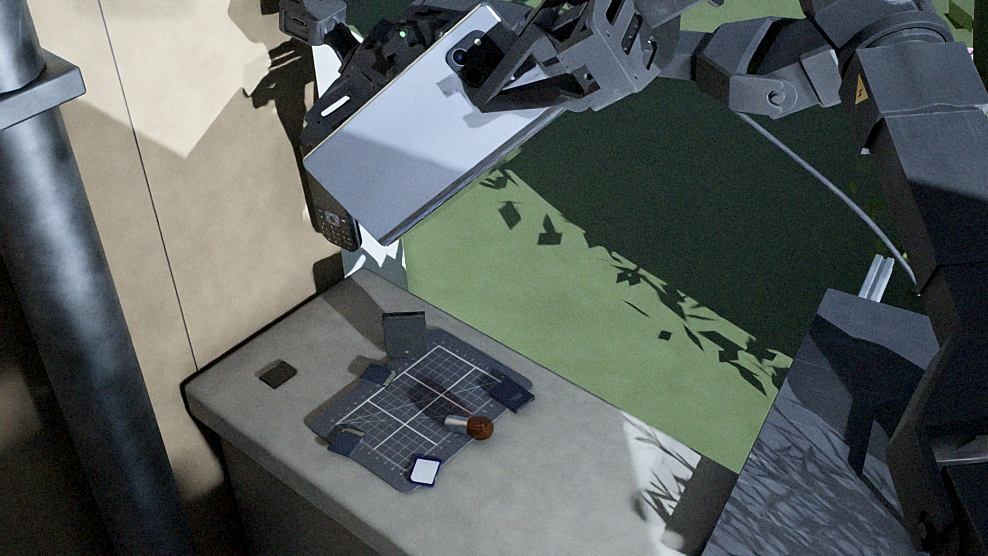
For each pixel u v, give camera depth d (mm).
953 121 424
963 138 420
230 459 1156
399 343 1079
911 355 1040
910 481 356
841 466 934
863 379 1016
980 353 364
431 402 1040
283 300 1149
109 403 900
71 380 876
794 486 918
